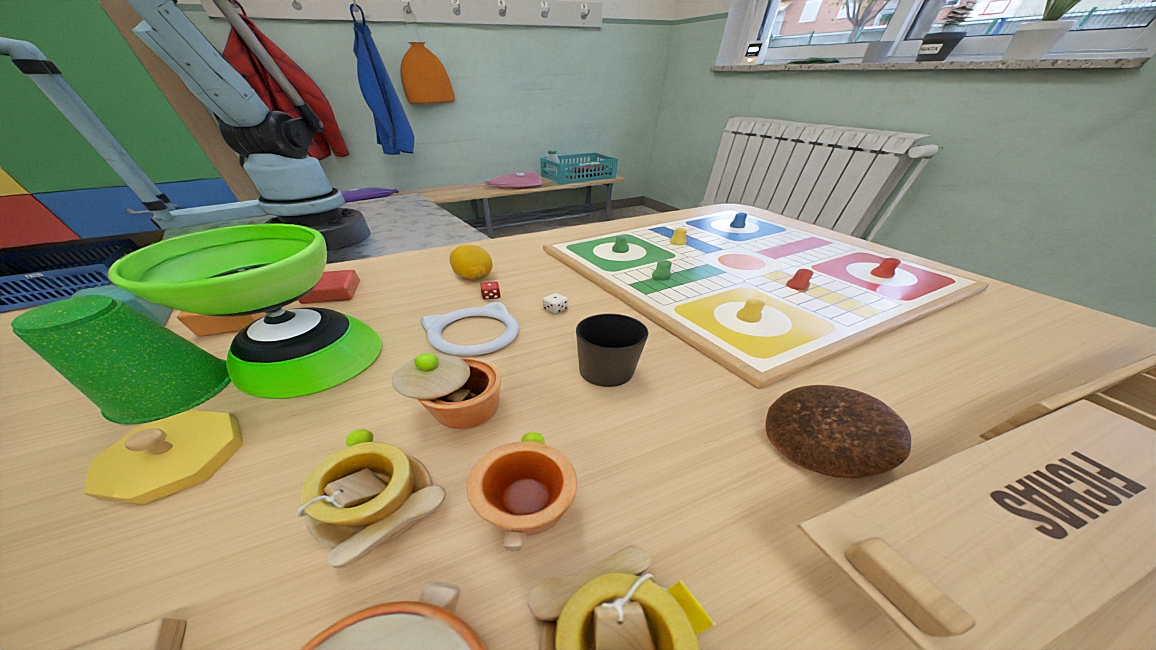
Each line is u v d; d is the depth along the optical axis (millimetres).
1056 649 167
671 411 286
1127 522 173
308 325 306
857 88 1401
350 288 432
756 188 1770
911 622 143
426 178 2055
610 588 162
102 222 1322
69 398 305
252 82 1440
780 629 174
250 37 466
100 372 253
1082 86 986
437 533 212
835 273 450
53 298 1475
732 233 563
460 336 370
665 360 336
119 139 1196
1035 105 1062
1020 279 1215
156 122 1201
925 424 273
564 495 194
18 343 369
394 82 1711
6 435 274
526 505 217
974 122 1176
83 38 1034
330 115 1584
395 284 462
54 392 311
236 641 173
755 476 240
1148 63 897
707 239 545
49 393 310
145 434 237
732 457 251
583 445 261
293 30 1477
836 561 161
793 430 238
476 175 2147
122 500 225
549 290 445
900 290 415
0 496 234
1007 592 151
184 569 198
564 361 336
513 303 421
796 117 1622
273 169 565
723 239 544
